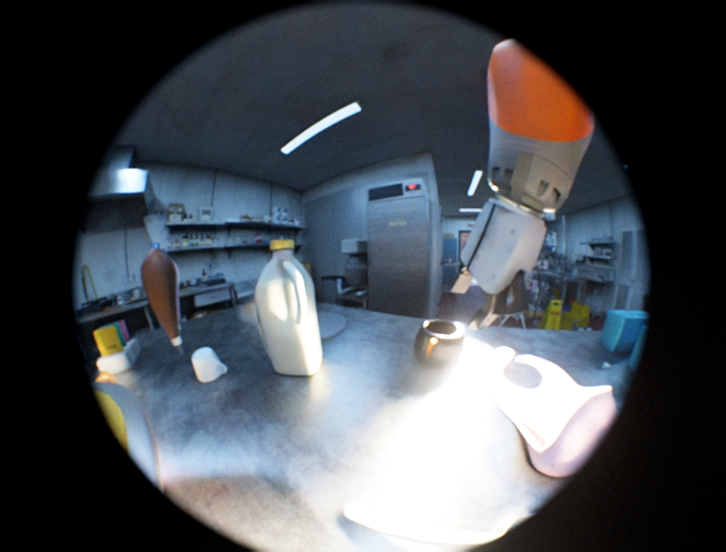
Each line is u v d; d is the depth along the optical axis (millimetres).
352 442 125
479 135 1045
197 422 91
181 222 1038
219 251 1743
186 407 103
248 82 384
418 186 1319
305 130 1180
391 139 1470
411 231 1460
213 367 191
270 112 812
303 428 140
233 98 471
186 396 121
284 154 1604
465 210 3957
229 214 1782
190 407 107
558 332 228
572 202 1291
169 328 166
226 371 210
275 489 53
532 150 53
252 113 740
